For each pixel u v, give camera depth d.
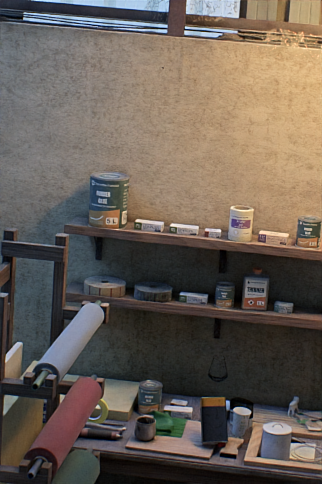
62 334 4.739
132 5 5.912
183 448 5.480
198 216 5.952
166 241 5.761
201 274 6.001
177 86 5.854
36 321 6.141
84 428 5.542
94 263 6.054
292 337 6.004
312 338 5.994
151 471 5.478
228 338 6.042
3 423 4.600
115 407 5.774
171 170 5.928
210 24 5.879
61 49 5.886
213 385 6.094
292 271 5.947
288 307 5.839
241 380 6.072
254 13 5.853
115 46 5.854
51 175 6.001
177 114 5.877
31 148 5.988
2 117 5.978
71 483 4.914
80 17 5.951
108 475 6.241
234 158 5.883
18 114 5.966
